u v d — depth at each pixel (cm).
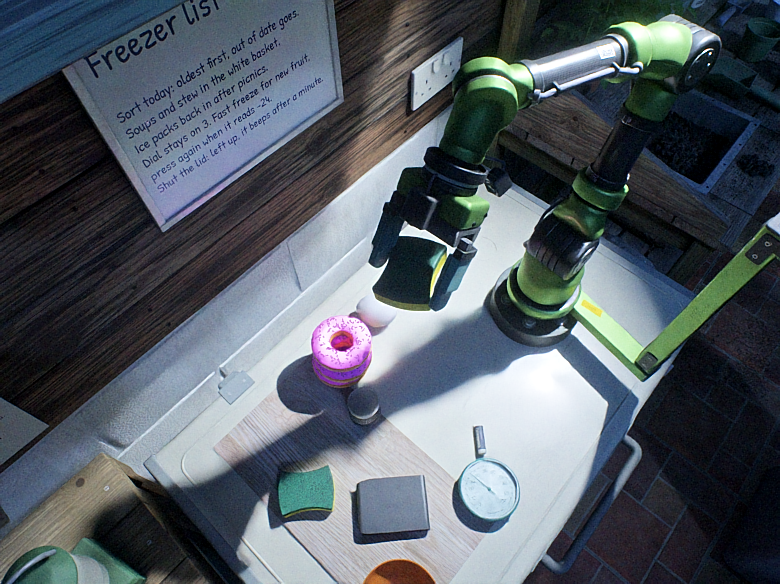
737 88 123.8
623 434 92.2
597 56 55.2
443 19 94.5
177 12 55.4
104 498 83.9
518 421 93.0
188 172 69.5
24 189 54.8
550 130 116.8
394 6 82.5
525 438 91.4
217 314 94.8
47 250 61.2
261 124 74.5
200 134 67.3
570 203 80.1
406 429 92.5
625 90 129.3
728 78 123.3
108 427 89.6
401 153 111.5
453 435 91.9
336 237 111.4
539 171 200.6
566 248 81.5
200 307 90.0
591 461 89.2
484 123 51.2
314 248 107.1
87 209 62.1
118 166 62.0
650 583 153.1
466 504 83.2
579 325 102.5
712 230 105.1
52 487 87.6
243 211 83.8
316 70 76.5
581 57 54.5
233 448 90.8
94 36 19.9
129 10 20.3
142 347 84.5
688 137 128.4
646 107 67.4
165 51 57.0
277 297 107.3
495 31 111.6
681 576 153.9
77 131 55.6
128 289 74.6
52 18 18.4
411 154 115.1
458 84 51.6
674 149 122.6
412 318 103.8
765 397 181.4
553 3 124.9
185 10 56.0
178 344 91.1
